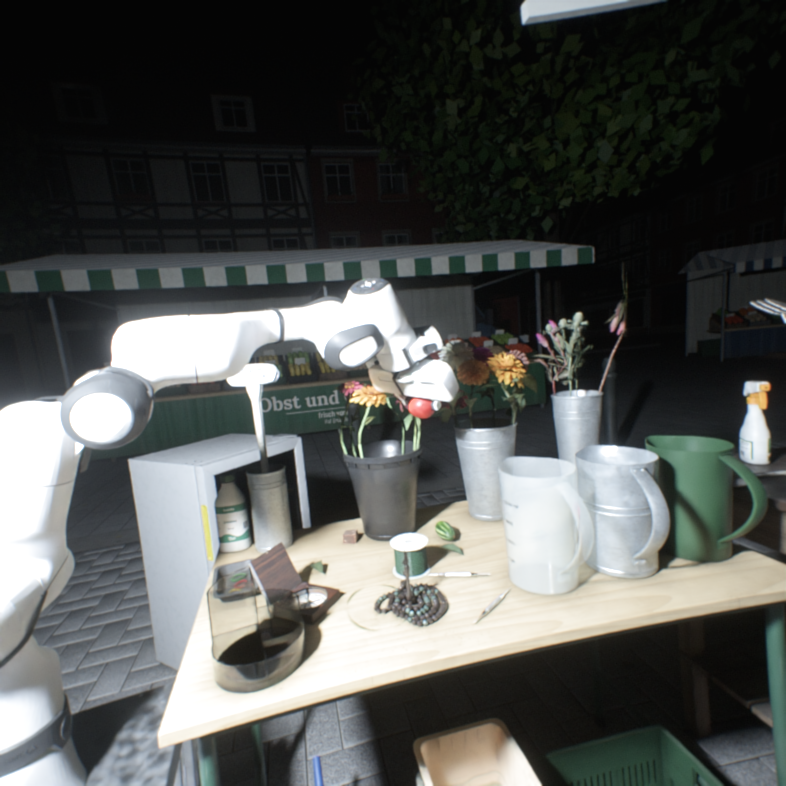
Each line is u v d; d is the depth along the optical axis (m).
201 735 0.662
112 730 0.922
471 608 0.849
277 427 6.425
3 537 0.694
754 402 1.335
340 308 0.899
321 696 0.694
